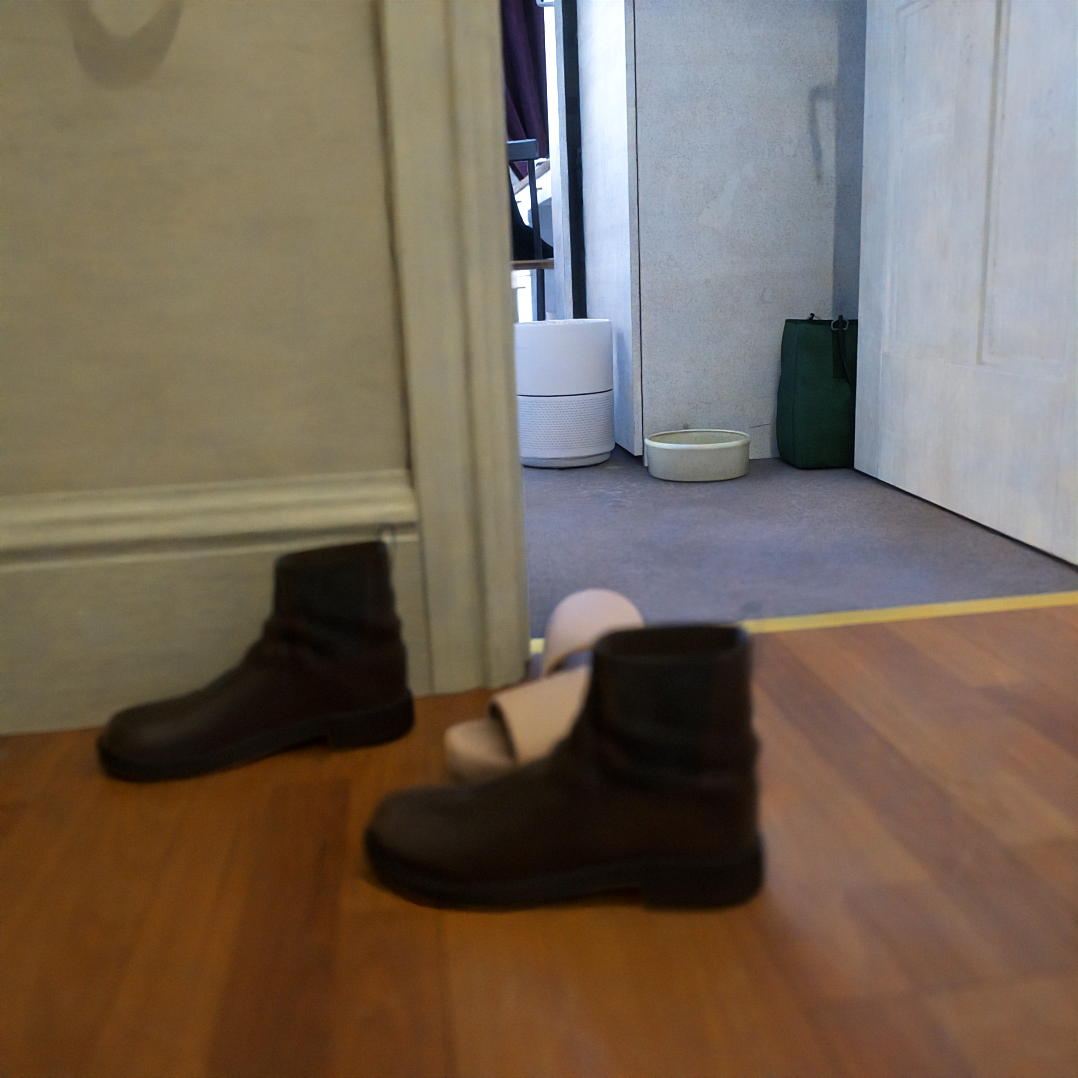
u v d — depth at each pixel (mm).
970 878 668
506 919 648
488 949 620
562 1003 570
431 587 982
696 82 1988
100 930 655
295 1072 528
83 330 907
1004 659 1030
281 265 917
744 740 626
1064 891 649
